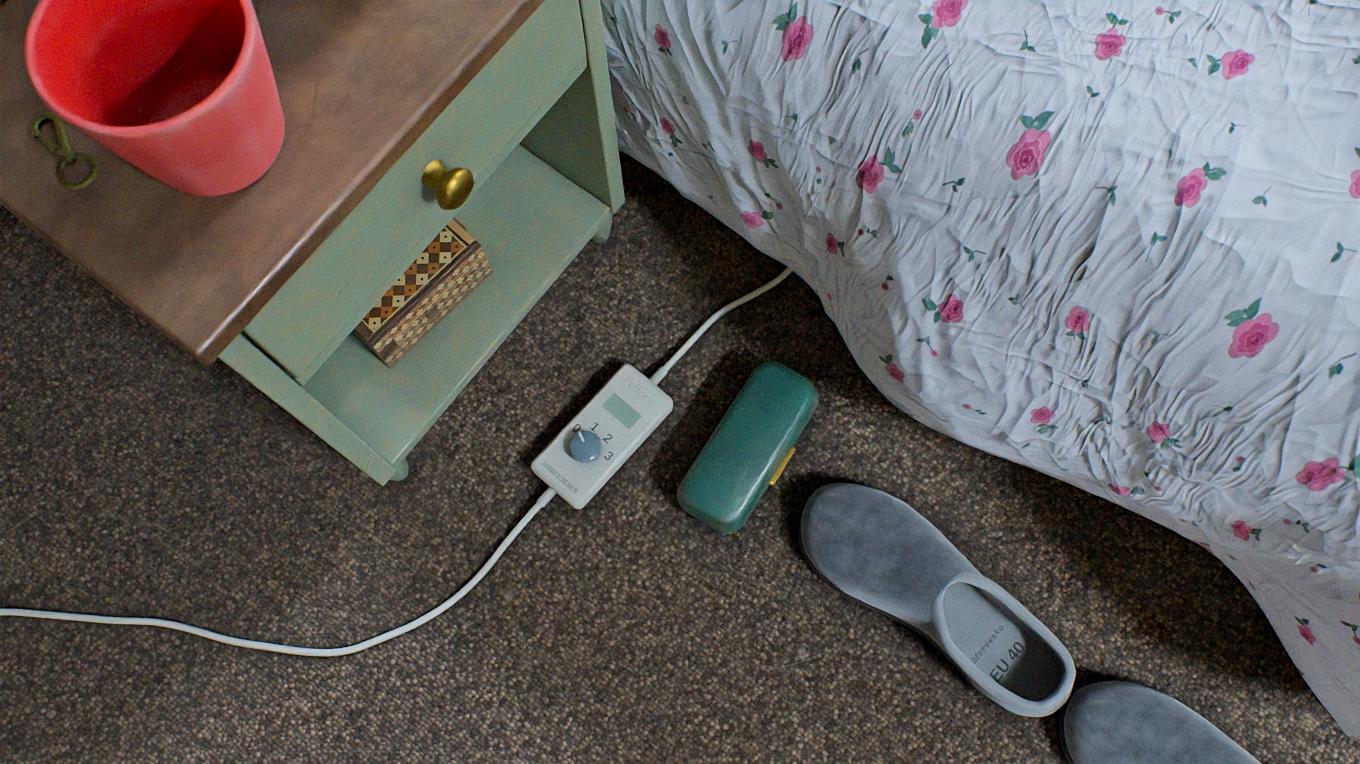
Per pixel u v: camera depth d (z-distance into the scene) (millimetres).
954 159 751
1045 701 949
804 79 781
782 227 925
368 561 1044
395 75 650
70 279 1125
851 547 991
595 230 1050
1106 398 794
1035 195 734
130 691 1014
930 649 1016
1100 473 857
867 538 990
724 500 1005
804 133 806
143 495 1064
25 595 1039
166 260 620
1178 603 1025
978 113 739
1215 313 702
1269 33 730
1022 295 769
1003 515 1049
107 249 622
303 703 1009
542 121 980
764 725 1000
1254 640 1016
